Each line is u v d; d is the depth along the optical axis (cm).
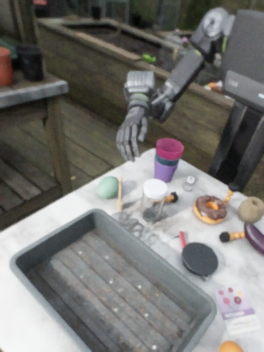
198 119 189.2
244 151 109.0
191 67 81.3
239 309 52.8
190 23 662.9
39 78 97.7
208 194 77.9
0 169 137.6
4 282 48.0
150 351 44.0
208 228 67.8
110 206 66.8
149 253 52.5
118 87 218.9
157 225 65.2
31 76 95.8
